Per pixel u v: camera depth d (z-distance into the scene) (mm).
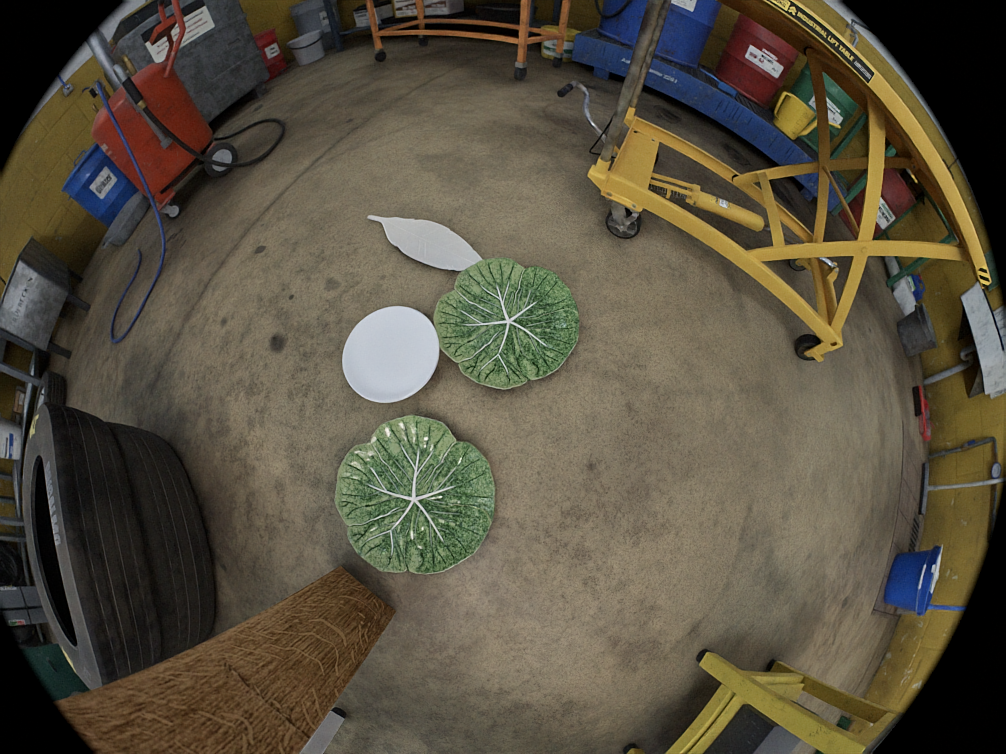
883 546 363
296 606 282
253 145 804
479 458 471
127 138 286
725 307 575
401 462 484
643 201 495
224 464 488
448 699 380
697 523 459
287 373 536
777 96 665
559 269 589
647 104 857
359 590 417
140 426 504
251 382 532
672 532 458
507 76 880
